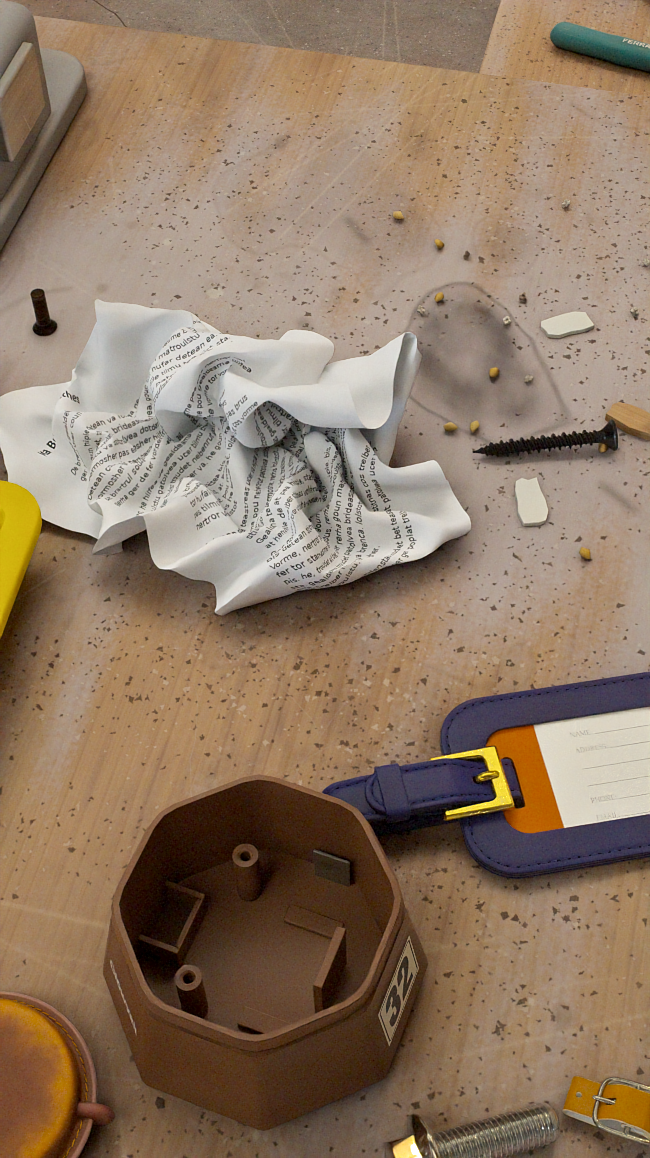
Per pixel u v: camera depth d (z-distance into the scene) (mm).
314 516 585
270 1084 428
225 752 531
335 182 712
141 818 516
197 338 590
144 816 517
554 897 497
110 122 742
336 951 448
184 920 482
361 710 541
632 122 737
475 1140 436
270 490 583
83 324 658
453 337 651
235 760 529
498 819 506
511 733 529
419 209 700
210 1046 421
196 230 693
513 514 593
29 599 571
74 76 741
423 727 536
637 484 601
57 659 555
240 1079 427
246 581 552
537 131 733
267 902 485
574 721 531
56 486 596
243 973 471
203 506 576
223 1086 434
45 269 679
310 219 697
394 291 668
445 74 761
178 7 2267
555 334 648
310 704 542
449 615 565
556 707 533
